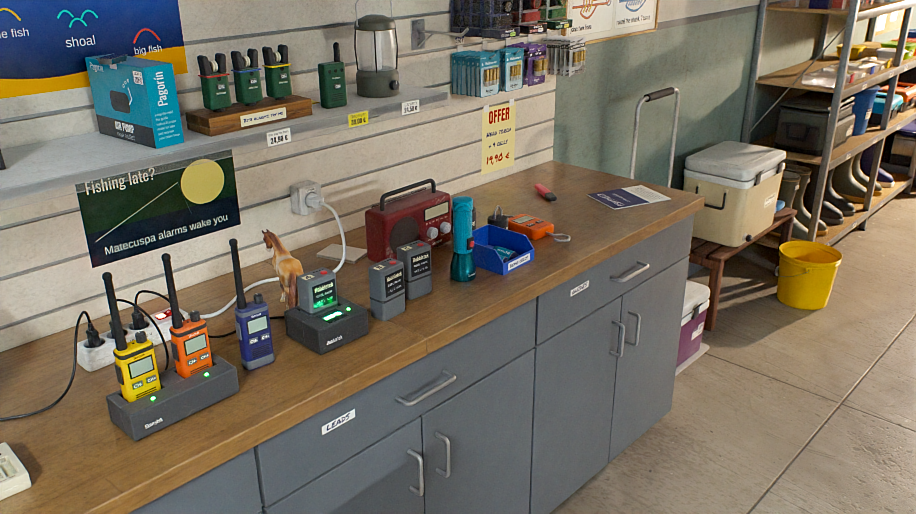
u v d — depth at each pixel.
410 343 1.566
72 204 1.571
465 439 1.824
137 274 1.715
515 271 1.884
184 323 1.350
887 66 4.089
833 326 3.475
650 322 2.395
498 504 2.015
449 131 2.330
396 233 1.885
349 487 1.565
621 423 2.437
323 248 2.027
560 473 2.224
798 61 4.287
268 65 1.617
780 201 3.854
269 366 1.488
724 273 4.005
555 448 2.162
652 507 2.411
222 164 1.796
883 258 4.167
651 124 3.275
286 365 1.491
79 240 1.601
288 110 1.637
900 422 2.809
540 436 2.082
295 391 1.408
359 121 1.721
